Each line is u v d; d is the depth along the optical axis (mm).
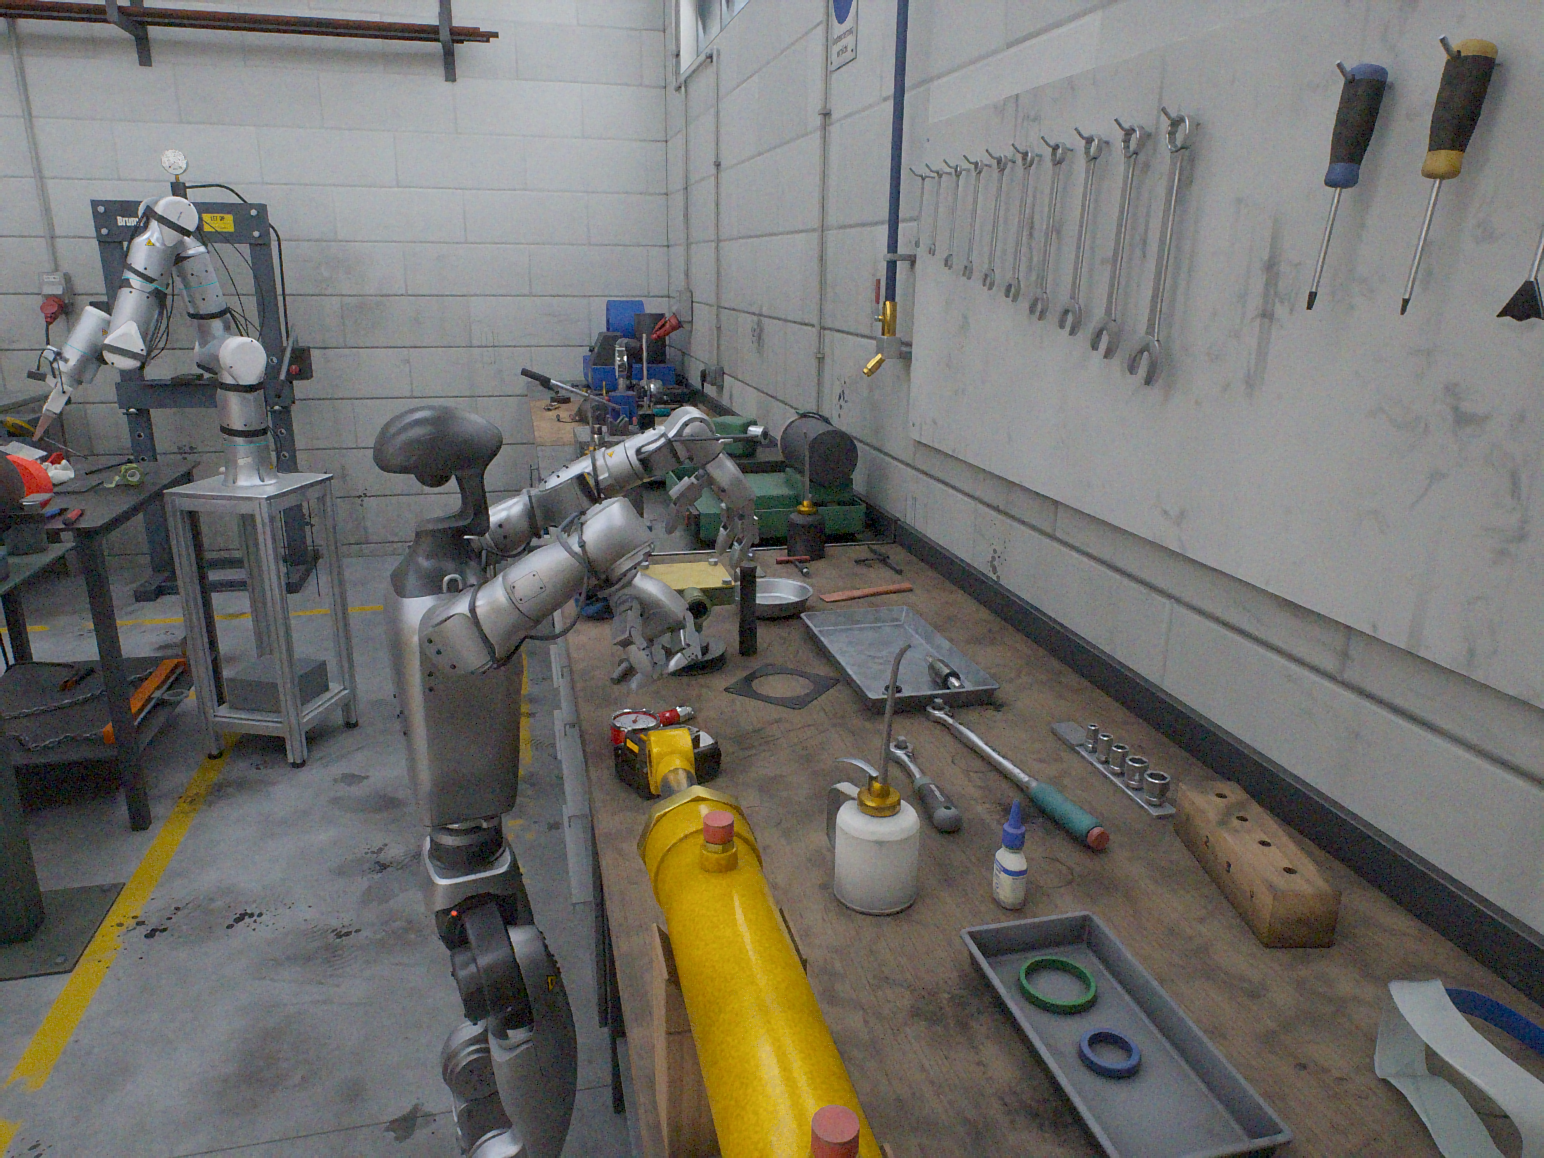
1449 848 950
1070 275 1494
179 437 5051
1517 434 840
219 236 4551
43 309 4631
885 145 2239
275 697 3159
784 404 3217
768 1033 547
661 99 5130
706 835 691
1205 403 1218
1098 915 964
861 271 2438
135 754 2740
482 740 1175
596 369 4768
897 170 2054
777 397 3289
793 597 1838
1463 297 881
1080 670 1530
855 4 2361
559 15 4922
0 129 4541
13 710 3025
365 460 5282
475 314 5209
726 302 3977
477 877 1255
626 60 5044
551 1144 1299
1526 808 874
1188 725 1285
